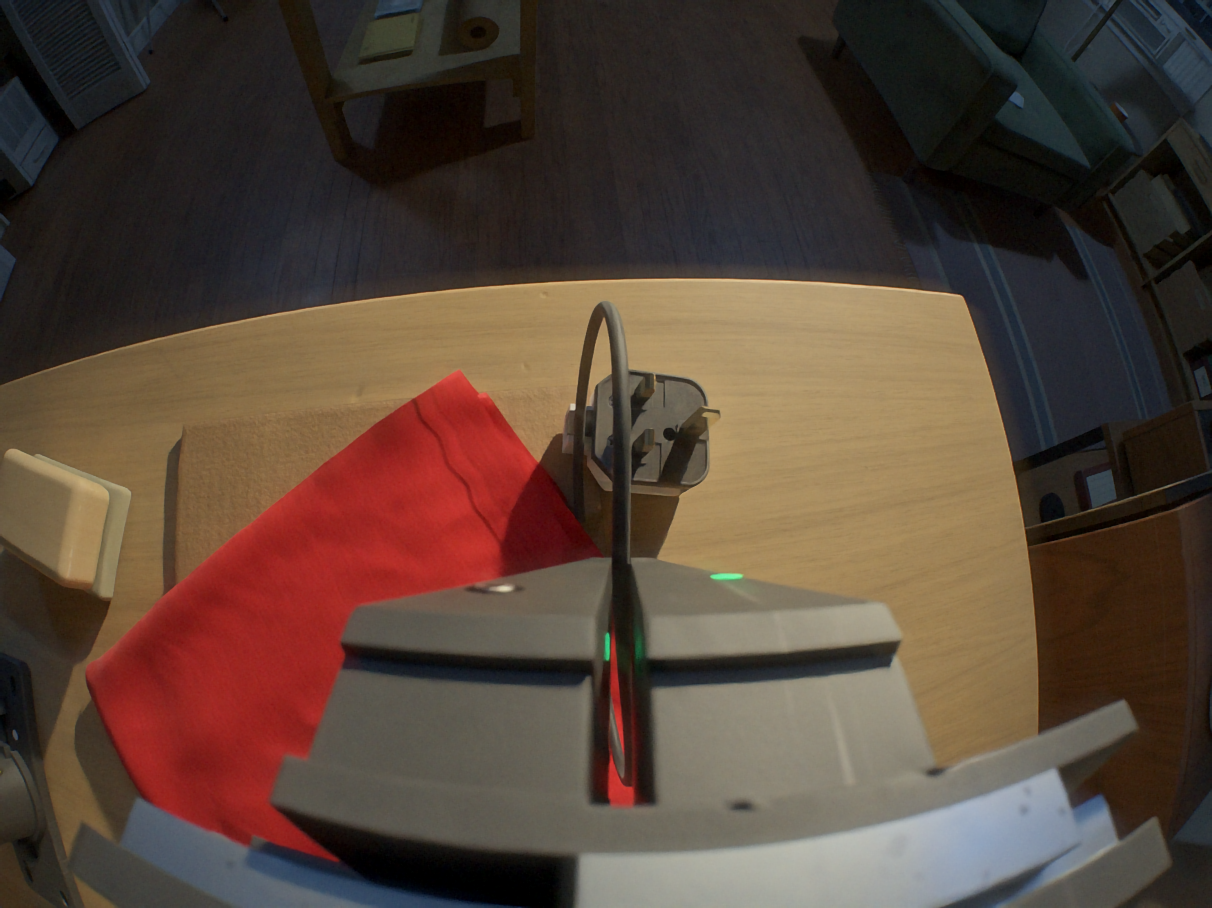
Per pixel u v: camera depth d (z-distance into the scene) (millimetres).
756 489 249
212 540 213
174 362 237
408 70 1053
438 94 1336
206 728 181
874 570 245
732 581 80
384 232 1191
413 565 213
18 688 162
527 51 1018
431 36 1099
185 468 219
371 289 1148
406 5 1116
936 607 243
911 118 1224
